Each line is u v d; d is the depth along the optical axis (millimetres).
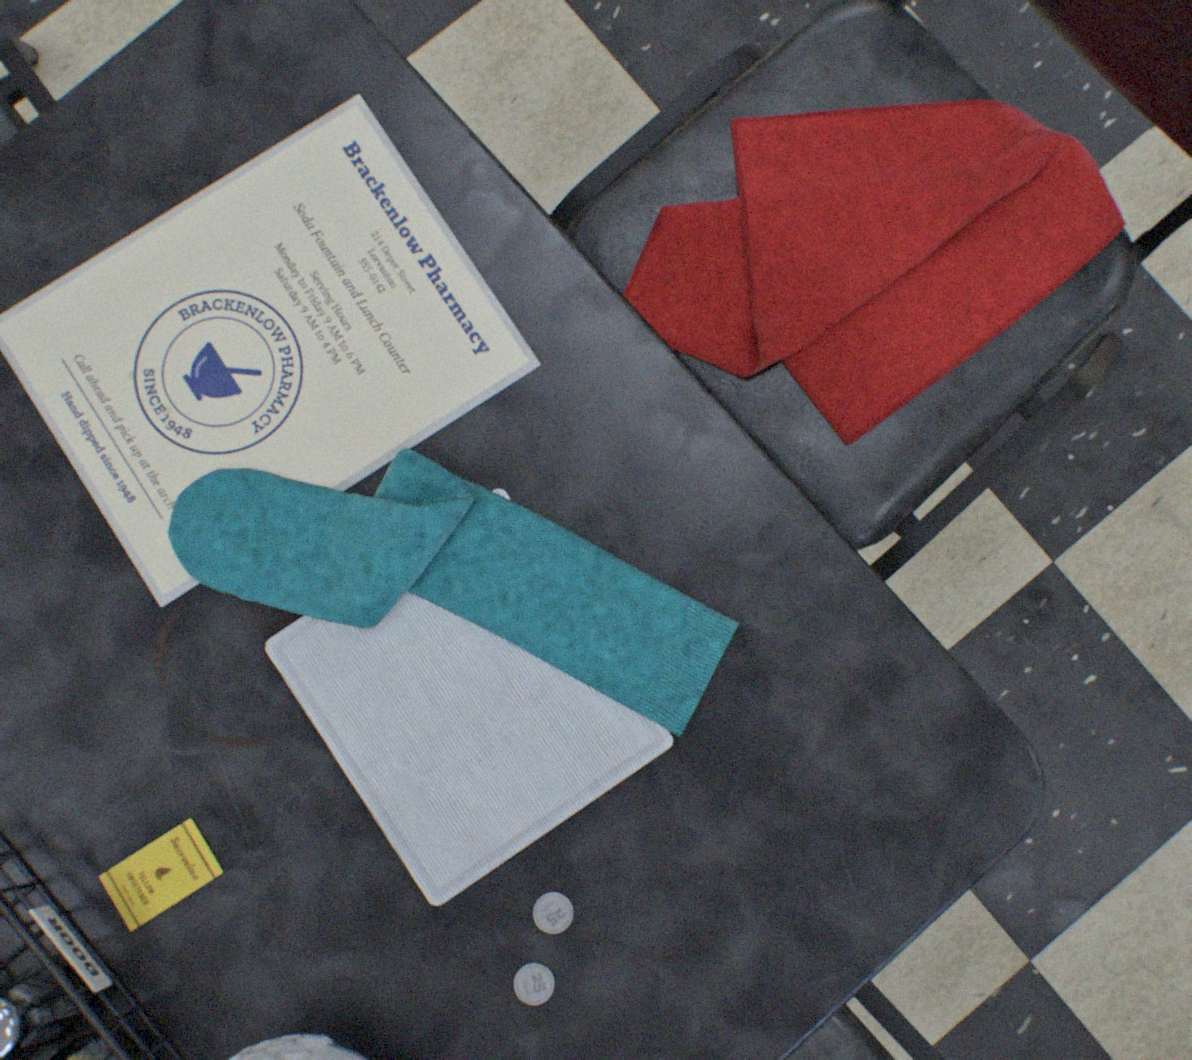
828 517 1258
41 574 966
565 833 943
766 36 1805
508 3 1811
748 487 973
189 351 984
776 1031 926
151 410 979
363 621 944
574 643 949
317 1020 927
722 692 955
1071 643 1704
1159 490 1728
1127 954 1657
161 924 935
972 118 1300
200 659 958
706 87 1360
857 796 946
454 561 957
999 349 1274
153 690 955
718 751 950
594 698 950
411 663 953
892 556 1310
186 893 936
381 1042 926
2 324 987
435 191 1001
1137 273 1764
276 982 931
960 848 941
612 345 986
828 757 949
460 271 992
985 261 1282
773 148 1297
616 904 937
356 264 992
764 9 1810
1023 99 1794
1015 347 1274
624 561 964
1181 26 1134
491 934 934
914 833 943
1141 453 1734
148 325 987
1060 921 1662
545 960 932
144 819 944
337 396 980
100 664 958
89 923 936
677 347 1272
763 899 937
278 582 958
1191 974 1654
